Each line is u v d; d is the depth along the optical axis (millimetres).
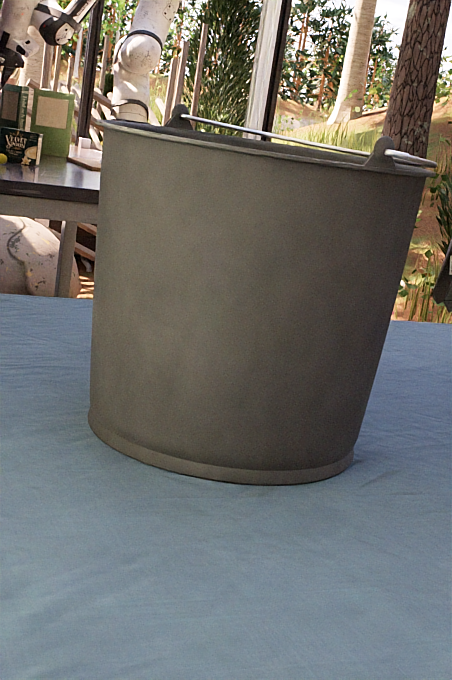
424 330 1571
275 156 717
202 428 788
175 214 752
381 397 1133
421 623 618
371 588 655
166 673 522
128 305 796
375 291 798
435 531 768
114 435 836
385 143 737
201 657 542
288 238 742
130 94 2907
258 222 737
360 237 764
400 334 1510
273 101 2434
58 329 1217
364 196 753
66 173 2605
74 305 1363
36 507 700
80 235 6122
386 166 748
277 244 742
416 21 7871
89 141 3806
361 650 575
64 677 505
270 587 635
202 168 735
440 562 712
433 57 7916
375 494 826
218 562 659
